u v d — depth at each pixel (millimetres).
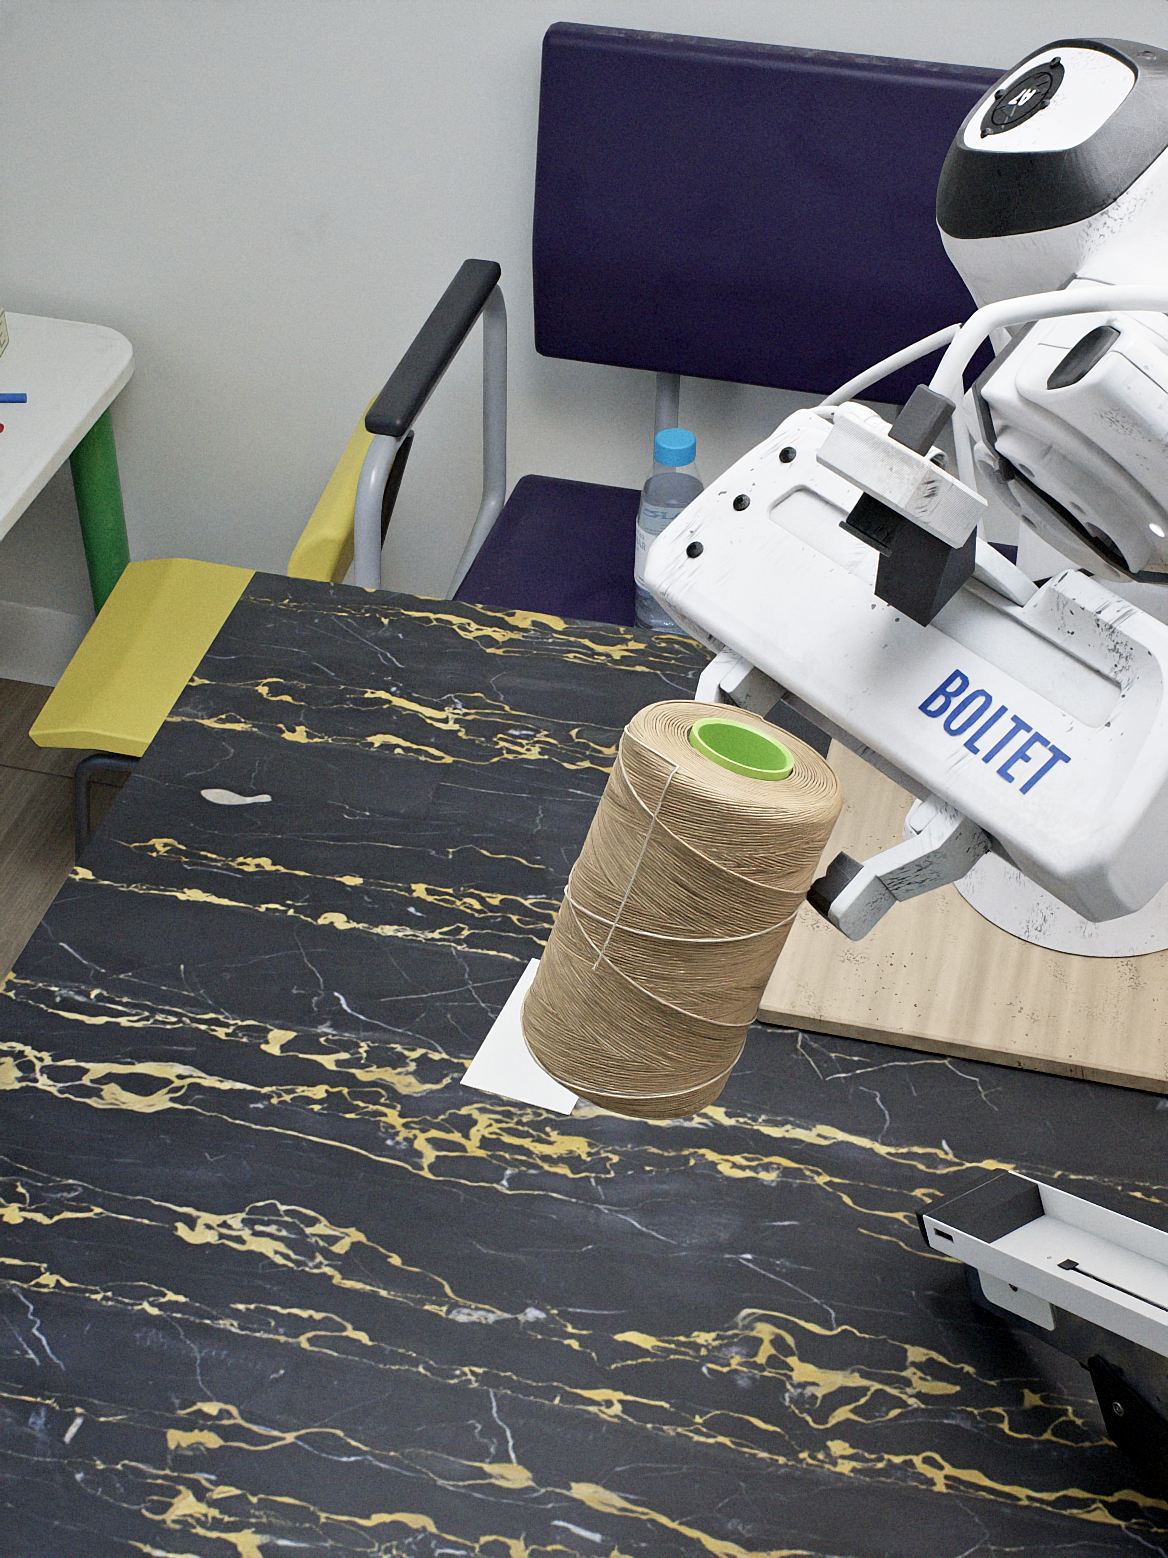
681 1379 1023
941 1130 1129
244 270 2330
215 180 2277
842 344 2100
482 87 2145
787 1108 1139
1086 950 1197
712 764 688
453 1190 1102
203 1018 1185
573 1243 1078
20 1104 1143
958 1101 1142
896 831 1271
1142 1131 1128
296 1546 963
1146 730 666
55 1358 1032
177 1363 1030
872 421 783
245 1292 1058
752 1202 1096
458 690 1383
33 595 2667
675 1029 705
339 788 1317
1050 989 1182
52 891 2470
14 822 2552
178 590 2391
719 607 760
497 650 1412
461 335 1995
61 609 2669
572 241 2109
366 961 1215
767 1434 1002
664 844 684
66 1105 1142
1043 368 703
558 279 2134
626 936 697
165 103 2240
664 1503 977
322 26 2149
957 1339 1038
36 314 2429
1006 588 708
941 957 1199
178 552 2573
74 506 2572
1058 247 764
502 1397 1016
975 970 1192
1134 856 668
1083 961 1196
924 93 1980
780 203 2048
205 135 2250
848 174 2023
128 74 2231
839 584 743
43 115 2283
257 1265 1070
